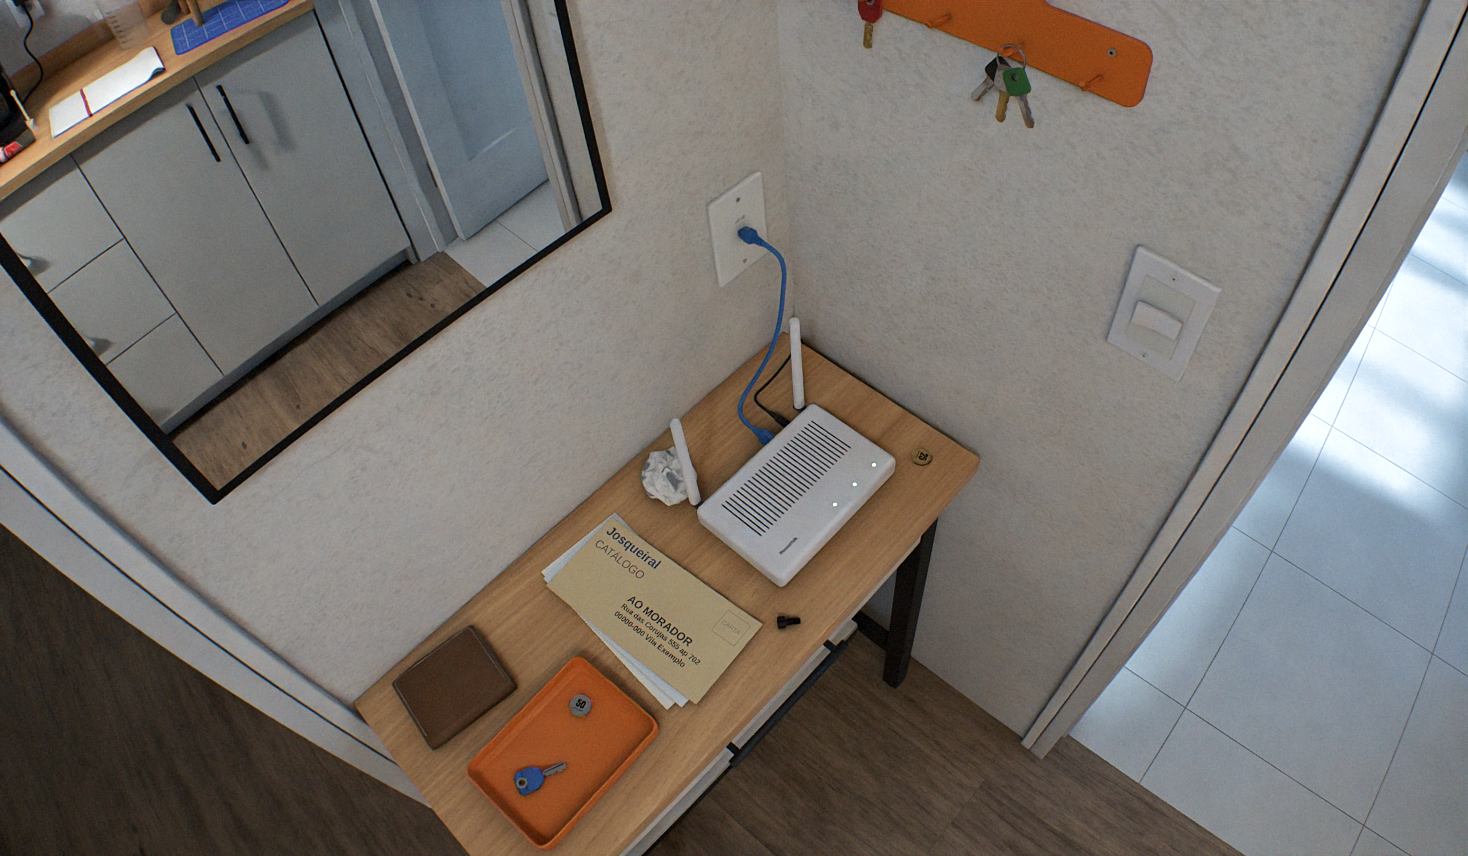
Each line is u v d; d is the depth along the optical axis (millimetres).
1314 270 570
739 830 1433
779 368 1088
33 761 1398
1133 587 969
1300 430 1980
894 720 1568
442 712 788
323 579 702
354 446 666
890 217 891
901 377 1064
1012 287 830
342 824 1403
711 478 994
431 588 832
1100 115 639
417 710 789
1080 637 1155
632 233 817
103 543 487
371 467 692
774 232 1010
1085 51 603
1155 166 632
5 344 388
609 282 827
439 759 773
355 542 716
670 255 881
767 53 832
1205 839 1381
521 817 736
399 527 754
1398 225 501
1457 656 1565
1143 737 1521
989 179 763
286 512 635
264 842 1362
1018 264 805
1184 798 1436
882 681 1620
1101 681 1162
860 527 949
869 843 1415
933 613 1447
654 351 944
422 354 681
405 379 678
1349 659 1589
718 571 916
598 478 980
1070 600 1112
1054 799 1454
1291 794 1419
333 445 646
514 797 749
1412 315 2233
